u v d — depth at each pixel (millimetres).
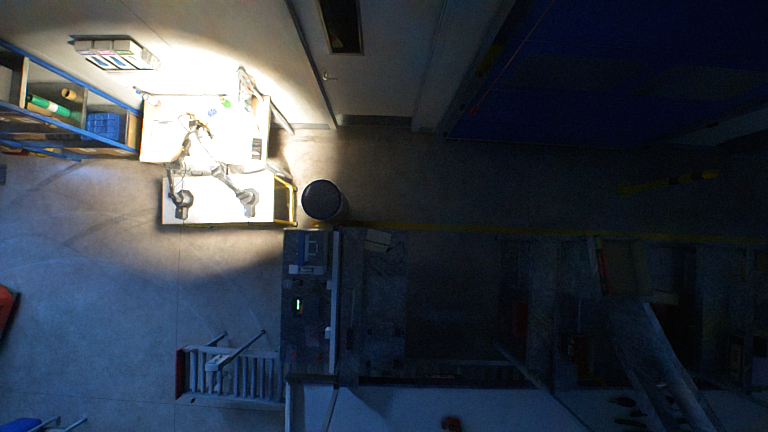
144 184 3077
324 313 2254
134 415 3021
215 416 3022
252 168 3082
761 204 3082
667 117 2247
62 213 3069
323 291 2258
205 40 1658
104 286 3051
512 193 3080
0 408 3019
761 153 2636
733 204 3081
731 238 3072
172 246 3062
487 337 3046
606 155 3091
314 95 2336
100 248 3061
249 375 3033
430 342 3044
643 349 1422
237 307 3049
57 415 3012
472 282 3058
